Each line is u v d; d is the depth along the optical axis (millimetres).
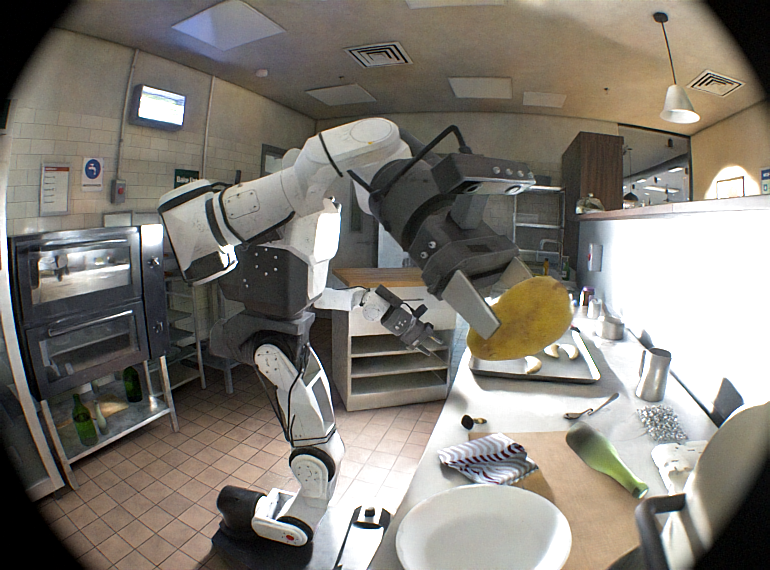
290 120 4257
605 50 2008
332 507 1340
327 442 983
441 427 748
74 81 1551
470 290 317
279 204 424
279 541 1045
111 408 1755
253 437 2086
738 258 609
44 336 1103
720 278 701
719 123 2513
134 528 1094
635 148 5627
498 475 552
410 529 418
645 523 116
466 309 324
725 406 583
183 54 2285
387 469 1878
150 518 1196
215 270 443
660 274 1154
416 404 2675
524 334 309
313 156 404
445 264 327
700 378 749
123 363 1572
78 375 1282
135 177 2307
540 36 2056
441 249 334
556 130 3910
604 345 1252
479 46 2390
